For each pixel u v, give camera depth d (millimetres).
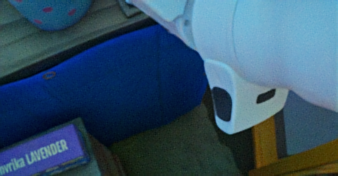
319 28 149
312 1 153
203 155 1236
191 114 1282
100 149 813
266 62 195
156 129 1269
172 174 1219
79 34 502
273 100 271
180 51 652
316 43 152
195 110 1286
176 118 1279
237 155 1228
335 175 1194
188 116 1280
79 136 618
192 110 1286
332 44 144
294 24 162
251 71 211
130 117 921
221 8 213
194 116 1279
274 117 1103
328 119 1002
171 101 947
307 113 1010
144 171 1225
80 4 471
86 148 653
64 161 586
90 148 653
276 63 186
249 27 195
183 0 266
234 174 1212
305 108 1015
